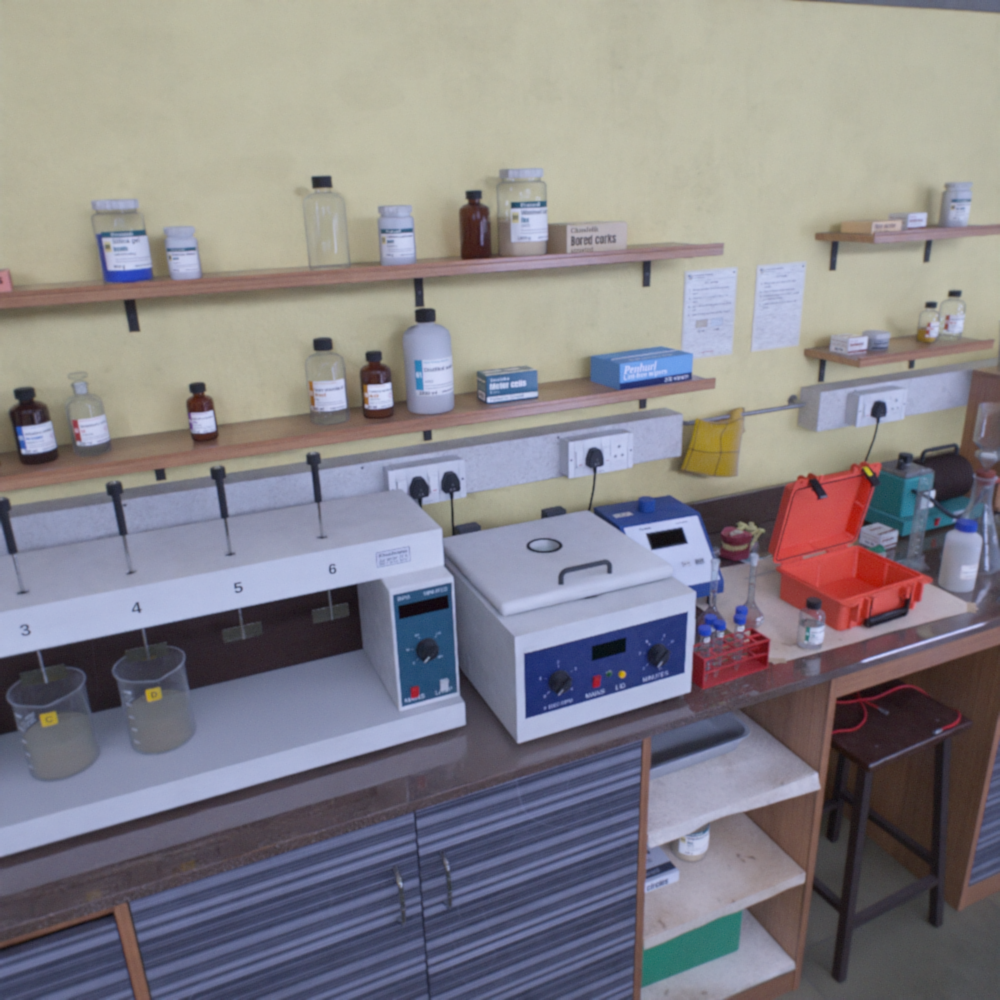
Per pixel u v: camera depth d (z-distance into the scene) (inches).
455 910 59.66
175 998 52.48
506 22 68.34
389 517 60.49
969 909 88.57
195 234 64.01
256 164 64.21
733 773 71.90
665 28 73.87
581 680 59.04
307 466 71.36
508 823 59.12
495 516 82.25
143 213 62.19
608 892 65.53
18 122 57.52
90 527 64.49
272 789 55.65
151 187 61.88
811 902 90.01
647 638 60.30
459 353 75.53
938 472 91.24
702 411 88.39
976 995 79.38
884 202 89.50
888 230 83.44
